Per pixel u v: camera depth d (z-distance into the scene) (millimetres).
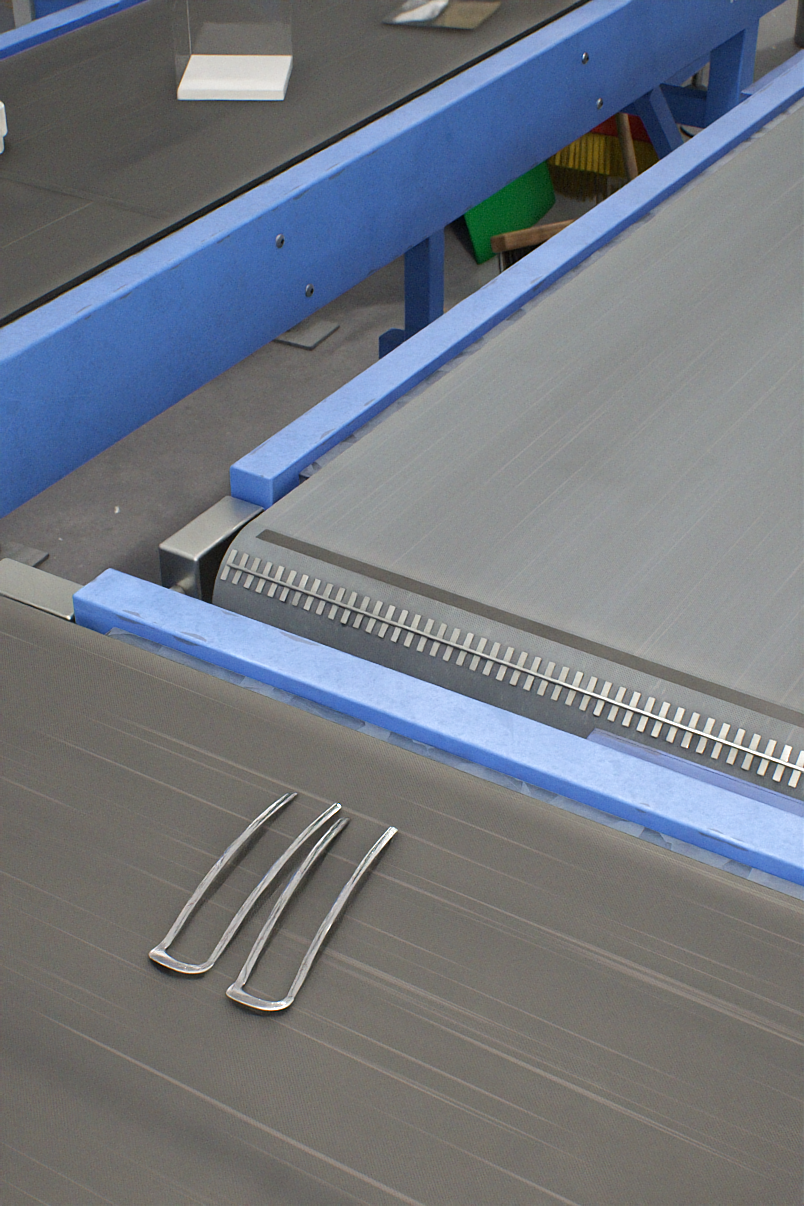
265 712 960
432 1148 730
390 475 1237
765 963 812
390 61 1842
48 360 1347
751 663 1061
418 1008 791
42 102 1749
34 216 1524
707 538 1171
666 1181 716
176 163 1619
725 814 887
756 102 1816
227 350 1538
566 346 1392
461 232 3652
